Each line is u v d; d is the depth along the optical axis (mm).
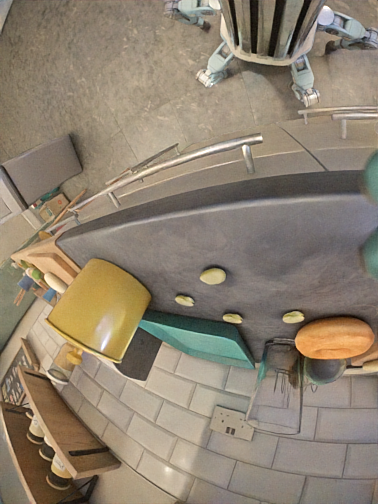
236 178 177
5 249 1809
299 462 225
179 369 575
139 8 292
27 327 1220
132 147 949
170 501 218
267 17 128
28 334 1112
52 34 341
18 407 492
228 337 227
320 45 282
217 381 498
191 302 212
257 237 110
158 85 618
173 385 533
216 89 583
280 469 230
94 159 1091
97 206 537
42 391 525
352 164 118
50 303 1057
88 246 209
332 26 148
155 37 416
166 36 409
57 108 775
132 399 526
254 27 179
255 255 123
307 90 341
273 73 452
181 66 523
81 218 517
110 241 177
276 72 444
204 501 206
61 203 1504
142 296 235
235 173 191
